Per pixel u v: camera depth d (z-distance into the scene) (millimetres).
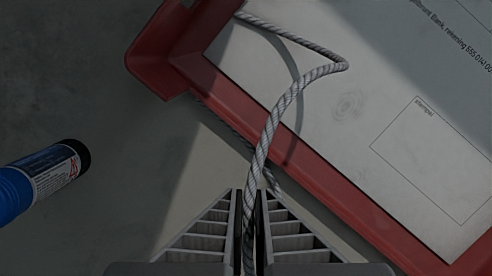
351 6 253
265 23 253
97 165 287
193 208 290
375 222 282
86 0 265
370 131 268
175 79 248
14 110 282
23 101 280
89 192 291
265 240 110
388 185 274
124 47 270
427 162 270
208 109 271
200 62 266
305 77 161
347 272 86
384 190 275
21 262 304
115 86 275
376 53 258
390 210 277
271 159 268
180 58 266
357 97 264
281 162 268
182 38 262
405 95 262
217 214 131
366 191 275
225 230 121
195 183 286
